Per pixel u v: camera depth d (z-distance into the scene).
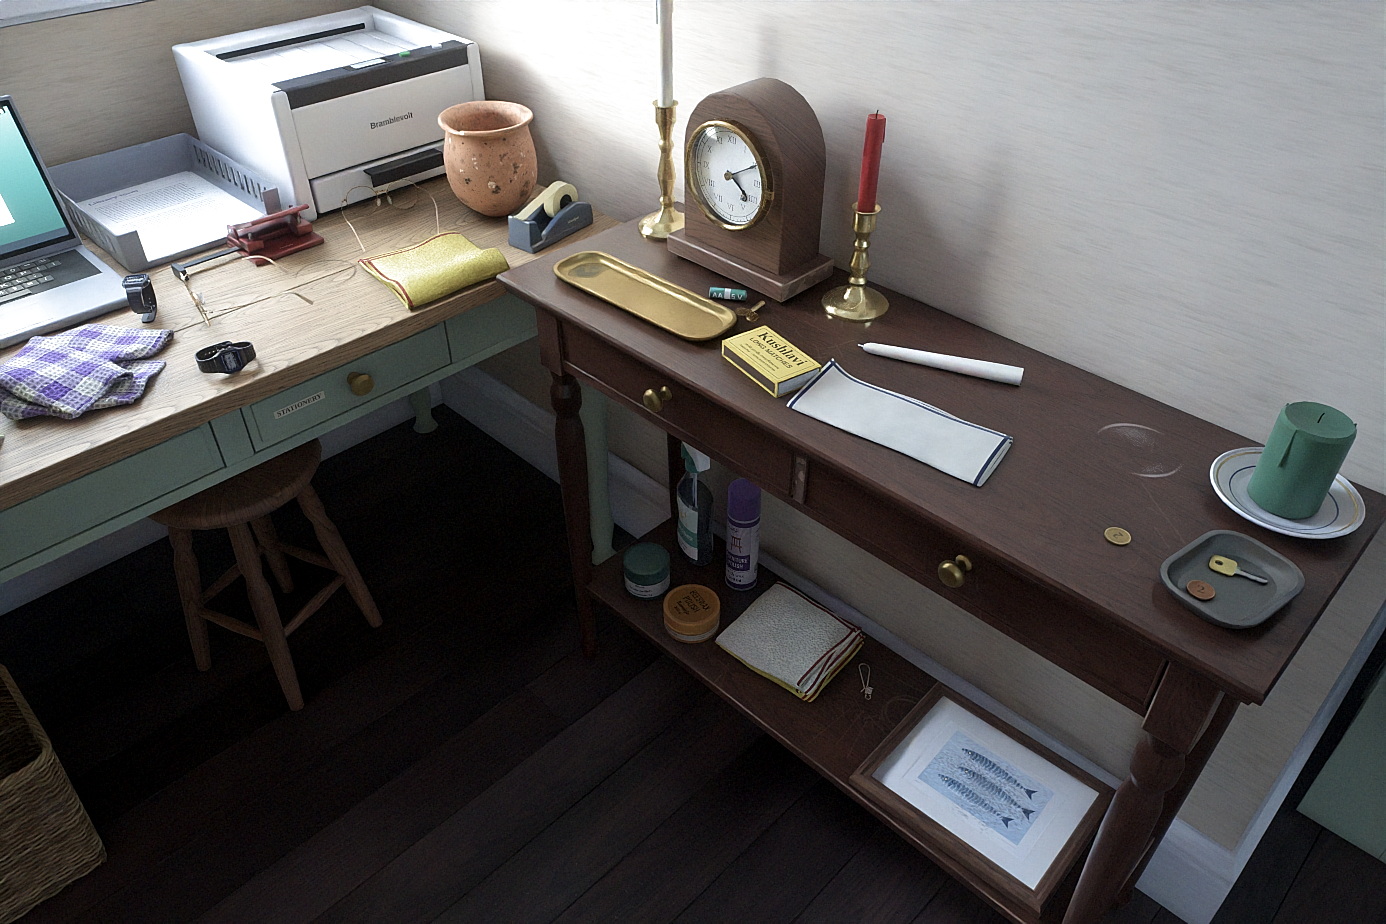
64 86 1.687
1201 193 1.045
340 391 1.437
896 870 1.568
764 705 1.569
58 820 1.465
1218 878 1.425
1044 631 1.033
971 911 1.516
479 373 2.374
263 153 1.634
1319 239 0.985
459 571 2.084
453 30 1.851
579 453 1.591
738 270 1.367
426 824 1.627
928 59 1.197
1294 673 1.216
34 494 1.153
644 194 1.675
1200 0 0.966
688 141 1.324
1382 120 0.906
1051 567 0.955
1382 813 1.544
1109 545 0.980
